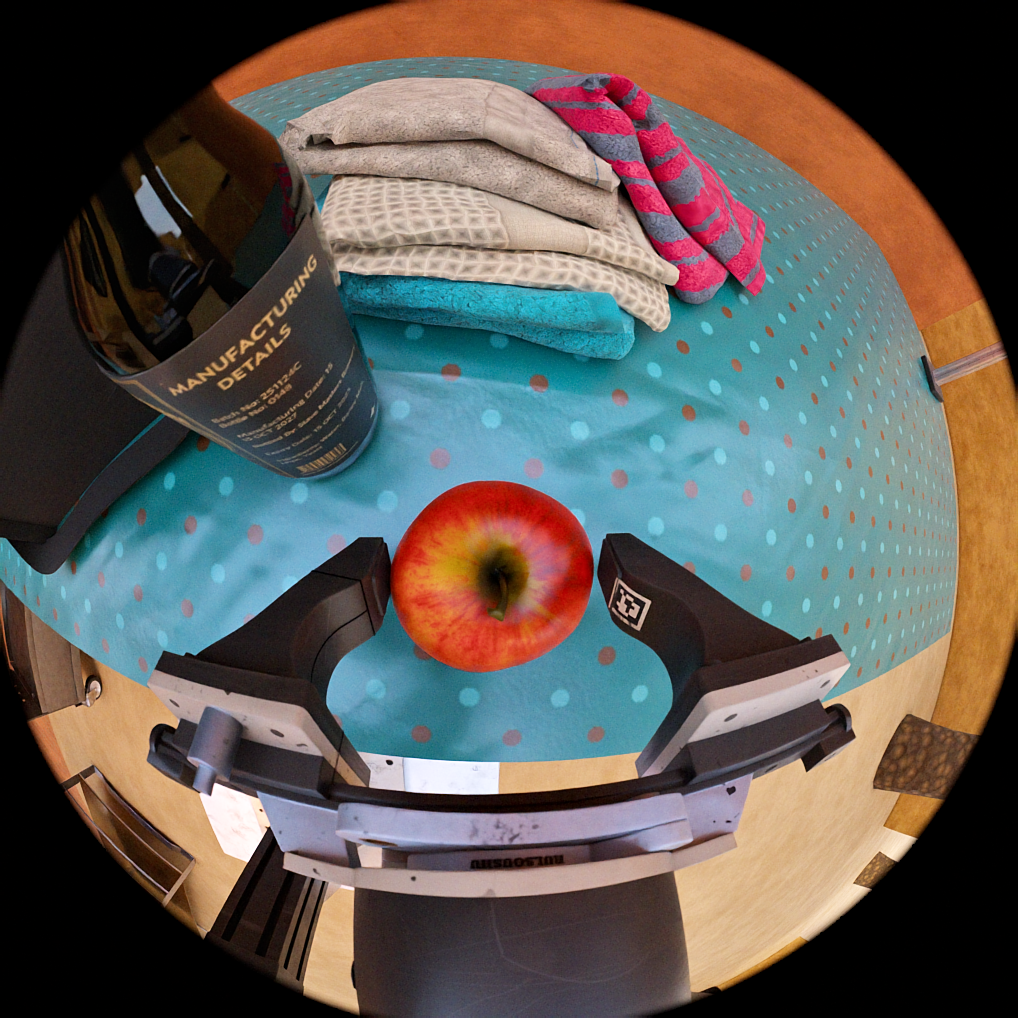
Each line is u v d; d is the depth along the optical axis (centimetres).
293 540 15.6
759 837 93.8
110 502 12.5
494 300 14.2
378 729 15.3
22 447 5.9
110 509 13.7
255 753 5.6
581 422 18.1
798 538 19.7
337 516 16.0
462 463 17.1
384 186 12.6
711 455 19.1
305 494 15.9
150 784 63.3
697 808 5.5
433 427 17.0
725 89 28.0
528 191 13.3
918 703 121.1
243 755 5.5
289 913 13.4
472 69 21.6
